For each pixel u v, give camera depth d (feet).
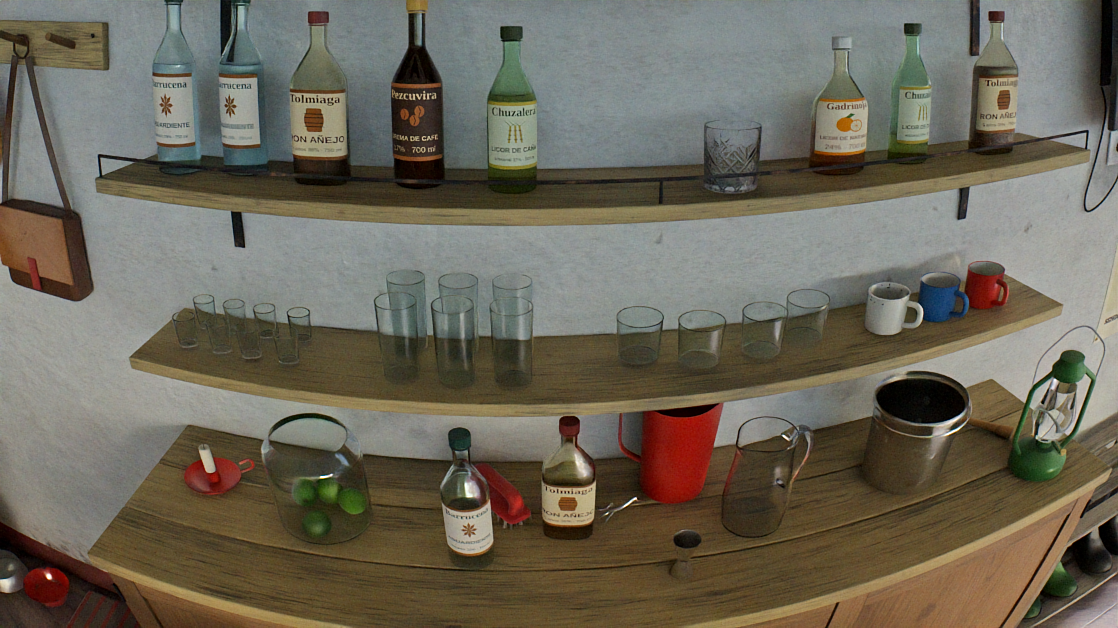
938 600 1.970
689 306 3.337
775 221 3.375
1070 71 3.532
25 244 2.842
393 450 3.212
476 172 3.183
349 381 2.648
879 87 3.427
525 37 3.311
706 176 2.641
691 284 3.340
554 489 2.520
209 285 3.169
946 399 2.823
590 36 3.331
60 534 2.961
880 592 1.922
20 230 2.842
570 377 2.818
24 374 3.028
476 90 3.291
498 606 2.000
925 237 3.436
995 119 2.979
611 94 3.332
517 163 2.789
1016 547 2.005
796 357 2.857
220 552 2.037
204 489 2.500
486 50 3.297
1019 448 2.449
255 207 2.506
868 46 3.426
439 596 2.038
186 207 3.173
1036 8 3.516
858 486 2.682
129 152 3.155
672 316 3.331
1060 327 3.517
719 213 2.626
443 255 3.262
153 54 3.180
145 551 1.851
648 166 3.337
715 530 2.520
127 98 3.162
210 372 2.497
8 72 3.099
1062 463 2.181
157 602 1.718
